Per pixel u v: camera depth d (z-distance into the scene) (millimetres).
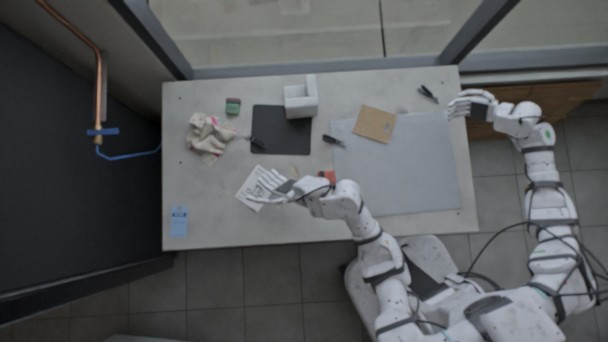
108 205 1363
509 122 1182
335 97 1424
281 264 2110
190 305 2078
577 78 1790
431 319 1137
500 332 743
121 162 1482
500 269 2102
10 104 924
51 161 1065
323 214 1042
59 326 2064
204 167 1385
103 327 2062
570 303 862
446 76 1435
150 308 2076
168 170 1384
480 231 2134
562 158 2196
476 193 2166
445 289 1285
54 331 2060
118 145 1466
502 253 2115
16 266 913
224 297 2084
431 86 1429
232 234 1348
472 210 1358
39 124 1024
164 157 1391
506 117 1180
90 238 1236
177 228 1351
